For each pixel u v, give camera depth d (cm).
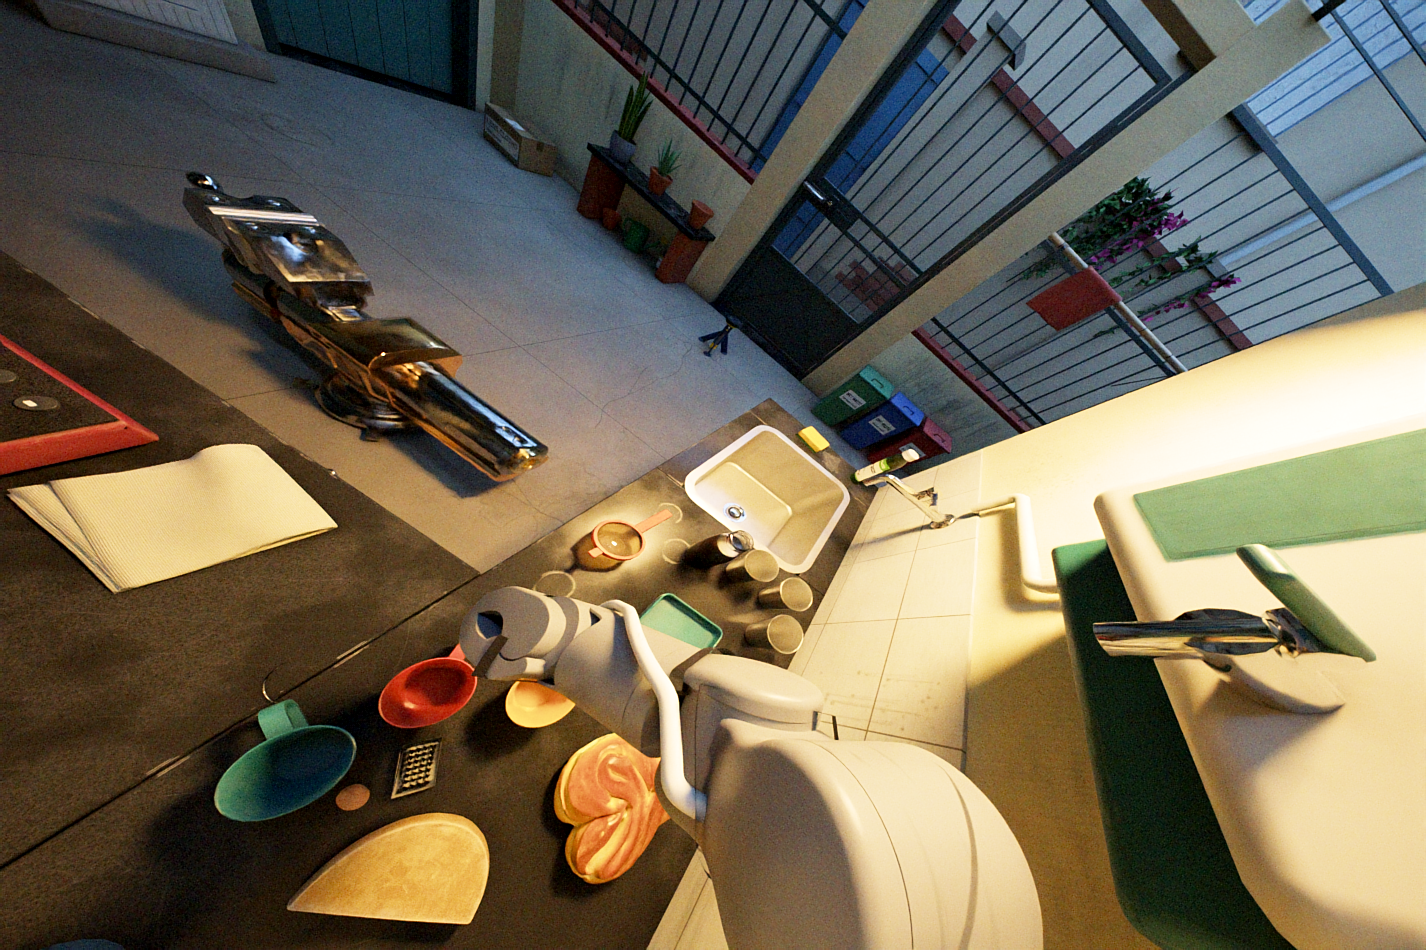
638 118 221.4
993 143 278.1
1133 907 16.2
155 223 120.9
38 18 135.8
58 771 26.7
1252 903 14.5
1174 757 19.2
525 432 109.7
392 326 100.0
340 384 117.1
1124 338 320.4
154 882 26.5
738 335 292.7
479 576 46.6
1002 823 10.8
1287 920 11.0
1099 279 177.4
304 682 35.2
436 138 222.2
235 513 36.5
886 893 7.9
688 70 324.7
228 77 166.3
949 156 292.3
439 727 37.8
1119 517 26.9
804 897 8.4
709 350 250.8
